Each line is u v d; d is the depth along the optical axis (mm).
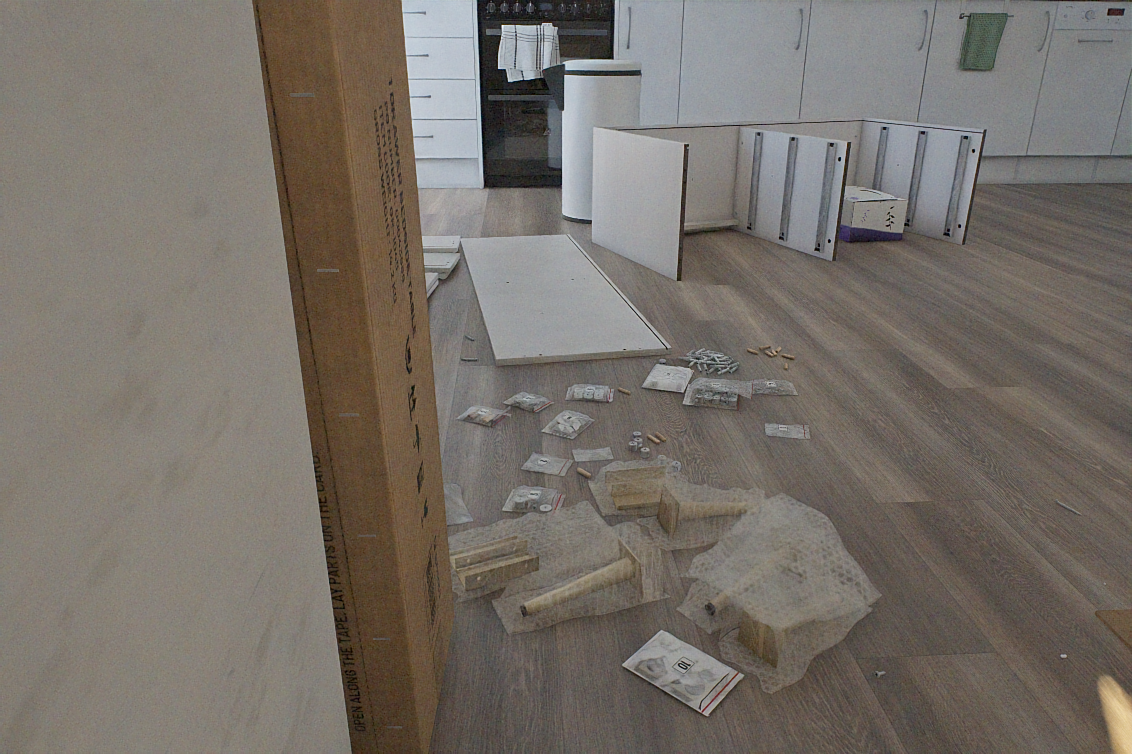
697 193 2933
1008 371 1694
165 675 235
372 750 735
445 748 772
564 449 1353
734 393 1526
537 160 3866
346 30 478
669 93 3783
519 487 1203
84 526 194
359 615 658
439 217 3229
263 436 330
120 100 216
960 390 1597
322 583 421
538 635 922
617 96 2949
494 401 1536
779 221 2787
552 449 1352
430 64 3660
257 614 318
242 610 301
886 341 1866
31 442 173
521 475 1269
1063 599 987
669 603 976
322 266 517
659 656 876
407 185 652
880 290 2267
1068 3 3760
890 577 1027
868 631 931
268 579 332
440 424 1441
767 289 2271
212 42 283
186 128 259
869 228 2831
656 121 3826
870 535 1116
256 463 320
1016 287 2303
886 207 2813
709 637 920
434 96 3713
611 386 1608
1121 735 790
